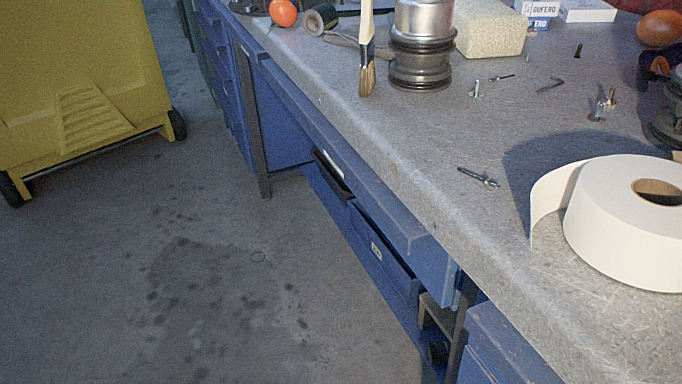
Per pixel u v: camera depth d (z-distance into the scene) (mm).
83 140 1912
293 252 1621
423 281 510
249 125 1649
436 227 410
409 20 537
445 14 532
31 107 1759
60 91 1802
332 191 1685
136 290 1498
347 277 1512
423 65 567
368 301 1425
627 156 353
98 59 1859
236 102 1646
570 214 340
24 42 1653
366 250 1399
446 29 546
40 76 1736
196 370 1246
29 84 1721
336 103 582
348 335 1324
